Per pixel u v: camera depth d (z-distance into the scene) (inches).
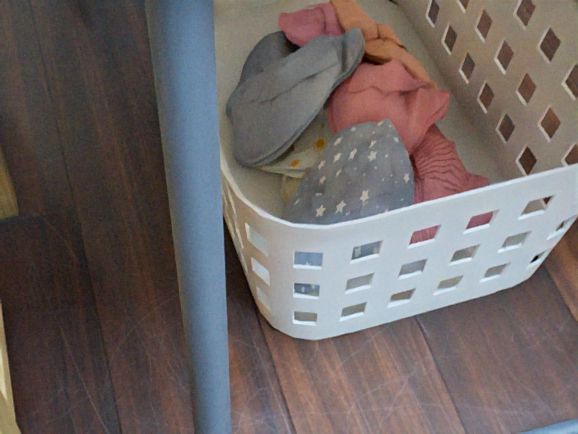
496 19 42.31
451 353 38.49
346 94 40.39
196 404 20.49
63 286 39.77
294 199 40.69
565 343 38.98
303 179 41.68
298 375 37.64
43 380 37.19
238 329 38.80
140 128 45.21
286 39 45.29
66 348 38.05
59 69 47.34
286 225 29.95
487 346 38.75
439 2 46.81
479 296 40.17
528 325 39.42
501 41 42.21
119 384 37.17
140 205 42.45
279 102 41.36
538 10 39.32
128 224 41.79
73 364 37.63
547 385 37.81
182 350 38.14
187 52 12.11
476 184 41.15
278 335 38.69
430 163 39.53
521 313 39.75
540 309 39.90
